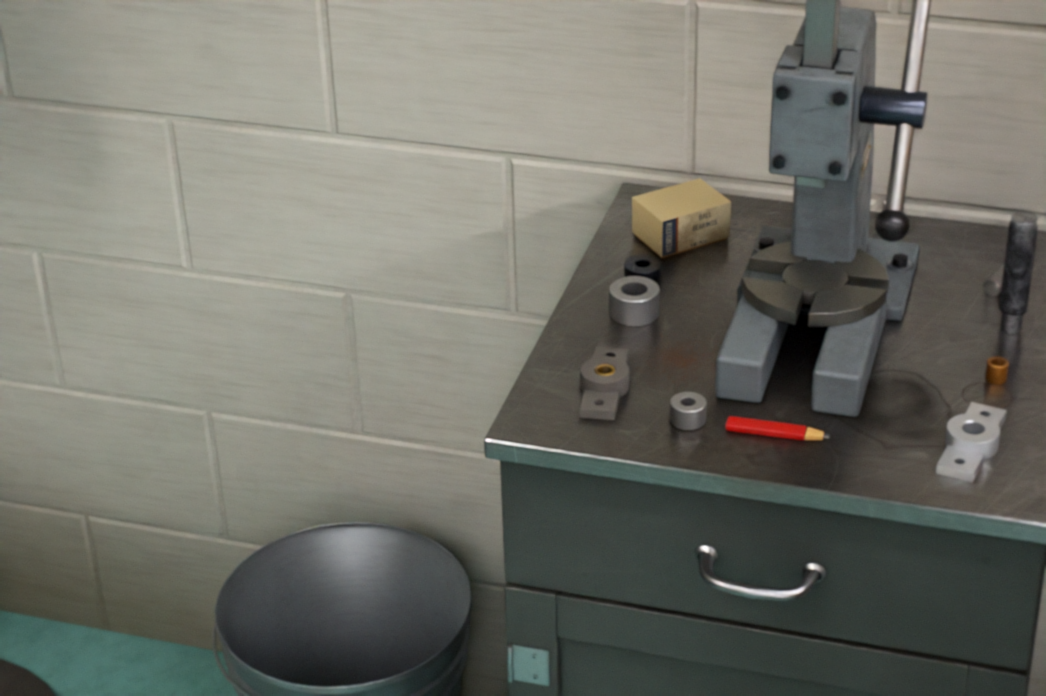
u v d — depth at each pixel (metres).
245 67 2.233
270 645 2.402
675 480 1.731
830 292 1.846
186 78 2.264
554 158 2.183
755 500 1.732
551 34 2.100
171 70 2.264
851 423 1.772
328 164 2.269
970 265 1.996
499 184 2.216
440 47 2.147
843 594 1.758
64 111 2.339
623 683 1.901
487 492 2.455
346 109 2.223
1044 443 1.738
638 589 1.824
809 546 1.741
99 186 2.381
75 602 2.776
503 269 2.275
